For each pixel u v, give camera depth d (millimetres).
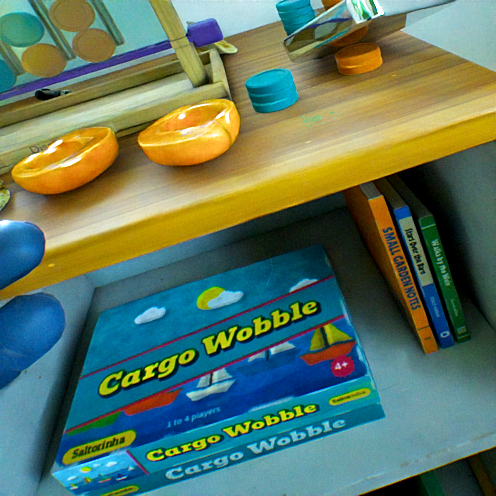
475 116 251
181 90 417
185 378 443
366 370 400
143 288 687
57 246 243
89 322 652
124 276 721
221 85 363
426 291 436
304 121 300
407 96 292
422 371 458
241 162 272
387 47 390
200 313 515
